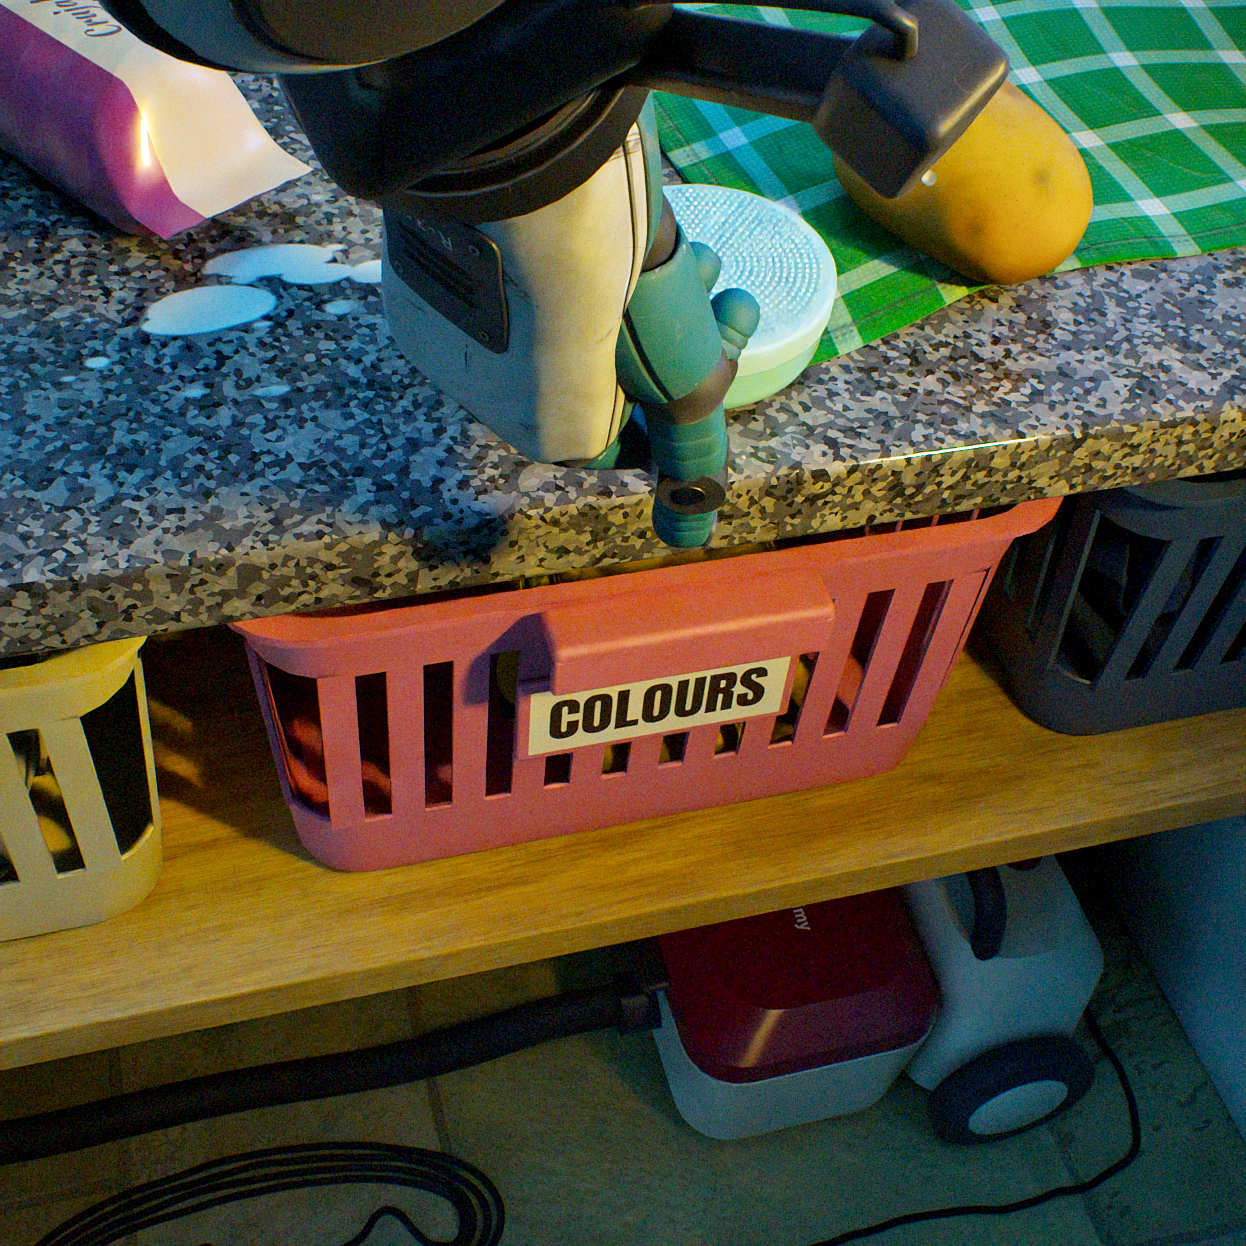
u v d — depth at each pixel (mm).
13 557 442
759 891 765
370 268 534
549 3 233
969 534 653
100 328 506
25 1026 693
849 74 218
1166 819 821
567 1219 1251
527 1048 1342
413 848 741
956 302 544
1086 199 525
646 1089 1325
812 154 594
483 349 348
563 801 743
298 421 485
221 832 763
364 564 465
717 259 437
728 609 621
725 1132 1248
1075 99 632
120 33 506
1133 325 542
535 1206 1256
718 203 511
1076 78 642
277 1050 1326
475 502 467
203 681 820
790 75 241
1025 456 507
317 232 545
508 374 350
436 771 788
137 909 733
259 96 596
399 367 503
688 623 615
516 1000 1369
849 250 558
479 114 250
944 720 836
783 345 475
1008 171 513
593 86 259
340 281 529
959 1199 1283
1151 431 515
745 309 426
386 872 755
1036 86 636
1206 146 616
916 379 517
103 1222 1226
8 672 575
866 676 727
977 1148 1312
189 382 492
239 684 821
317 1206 1245
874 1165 1296
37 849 664
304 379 497
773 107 246
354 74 234
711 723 711
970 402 511
